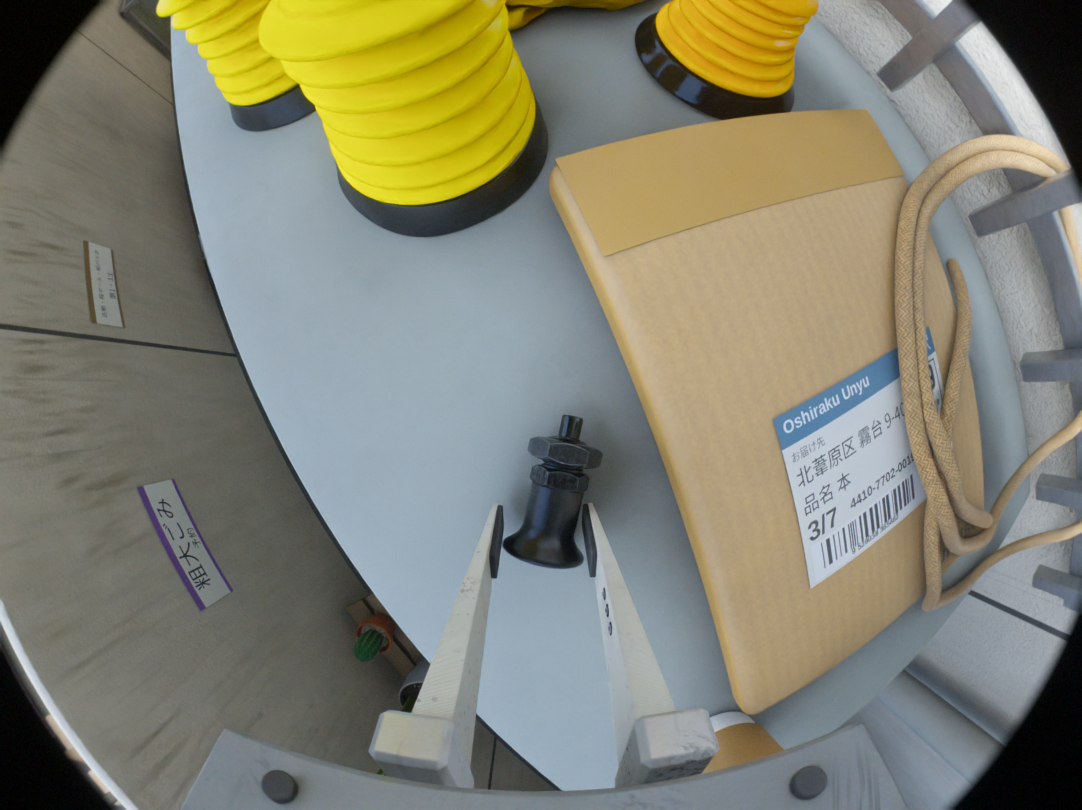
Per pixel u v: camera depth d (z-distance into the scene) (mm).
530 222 164
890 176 136
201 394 833
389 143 116
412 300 165
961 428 137
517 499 165
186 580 522
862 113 136
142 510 503
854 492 138
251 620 619
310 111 163
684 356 139
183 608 480
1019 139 68
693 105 159
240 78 129
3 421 242
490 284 164
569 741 166
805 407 138
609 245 138
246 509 803
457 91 102
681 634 165
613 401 164
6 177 229
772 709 165
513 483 165
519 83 118
